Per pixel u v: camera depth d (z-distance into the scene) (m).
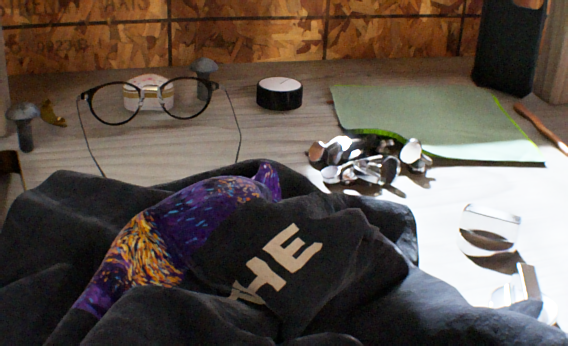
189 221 0.377
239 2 0.808
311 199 0.380
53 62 0.782
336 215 0.367
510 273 0.441
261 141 0.621
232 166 0.480
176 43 0.811
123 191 0.432
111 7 0.771
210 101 0.709
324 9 0.839
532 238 0.482
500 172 0.582
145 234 0.392
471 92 0.735
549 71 0.742
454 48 0.912
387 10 0.861
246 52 0.839
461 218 0.467
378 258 0.376
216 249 0.361
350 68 0.836
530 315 0.344
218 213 0.368
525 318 0.309
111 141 0.608
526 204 0.530
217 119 0.665
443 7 0.880
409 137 0.628
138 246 0.381
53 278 0.383
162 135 0.625
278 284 0.342
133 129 0.635
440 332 0.323
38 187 0.426
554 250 0.468
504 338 0.306
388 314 0.347
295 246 0.349
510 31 0.752
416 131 0.644
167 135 0.625
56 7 0.754
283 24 0.835
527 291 0.376
